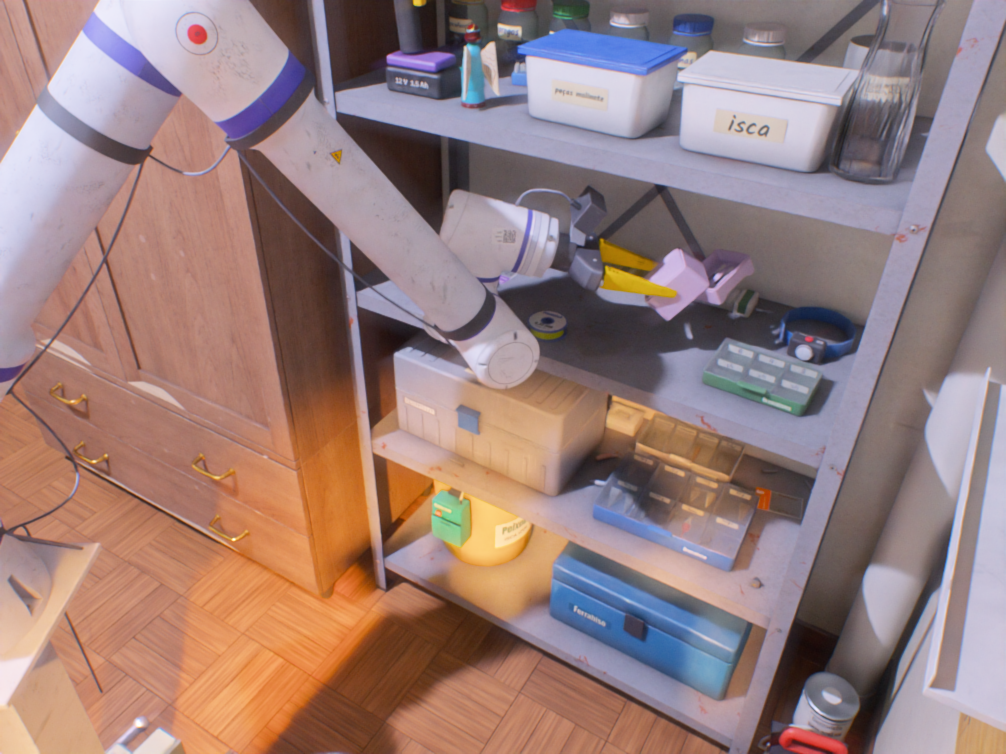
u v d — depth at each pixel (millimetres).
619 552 1465
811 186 985
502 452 1587
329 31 1333
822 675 1670
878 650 1625
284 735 1678
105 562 2053
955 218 1262
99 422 2016
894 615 1562
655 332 1390
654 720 1714
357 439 1787
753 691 1451
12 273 942
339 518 1825
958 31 1144
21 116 1529
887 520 1513
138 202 1466
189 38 764
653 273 1288
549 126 1161
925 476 1385
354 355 1585
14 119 1547
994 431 704
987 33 800
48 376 2040
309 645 1856
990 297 1201
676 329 1399
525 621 1772
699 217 1486
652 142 1109
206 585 1995
